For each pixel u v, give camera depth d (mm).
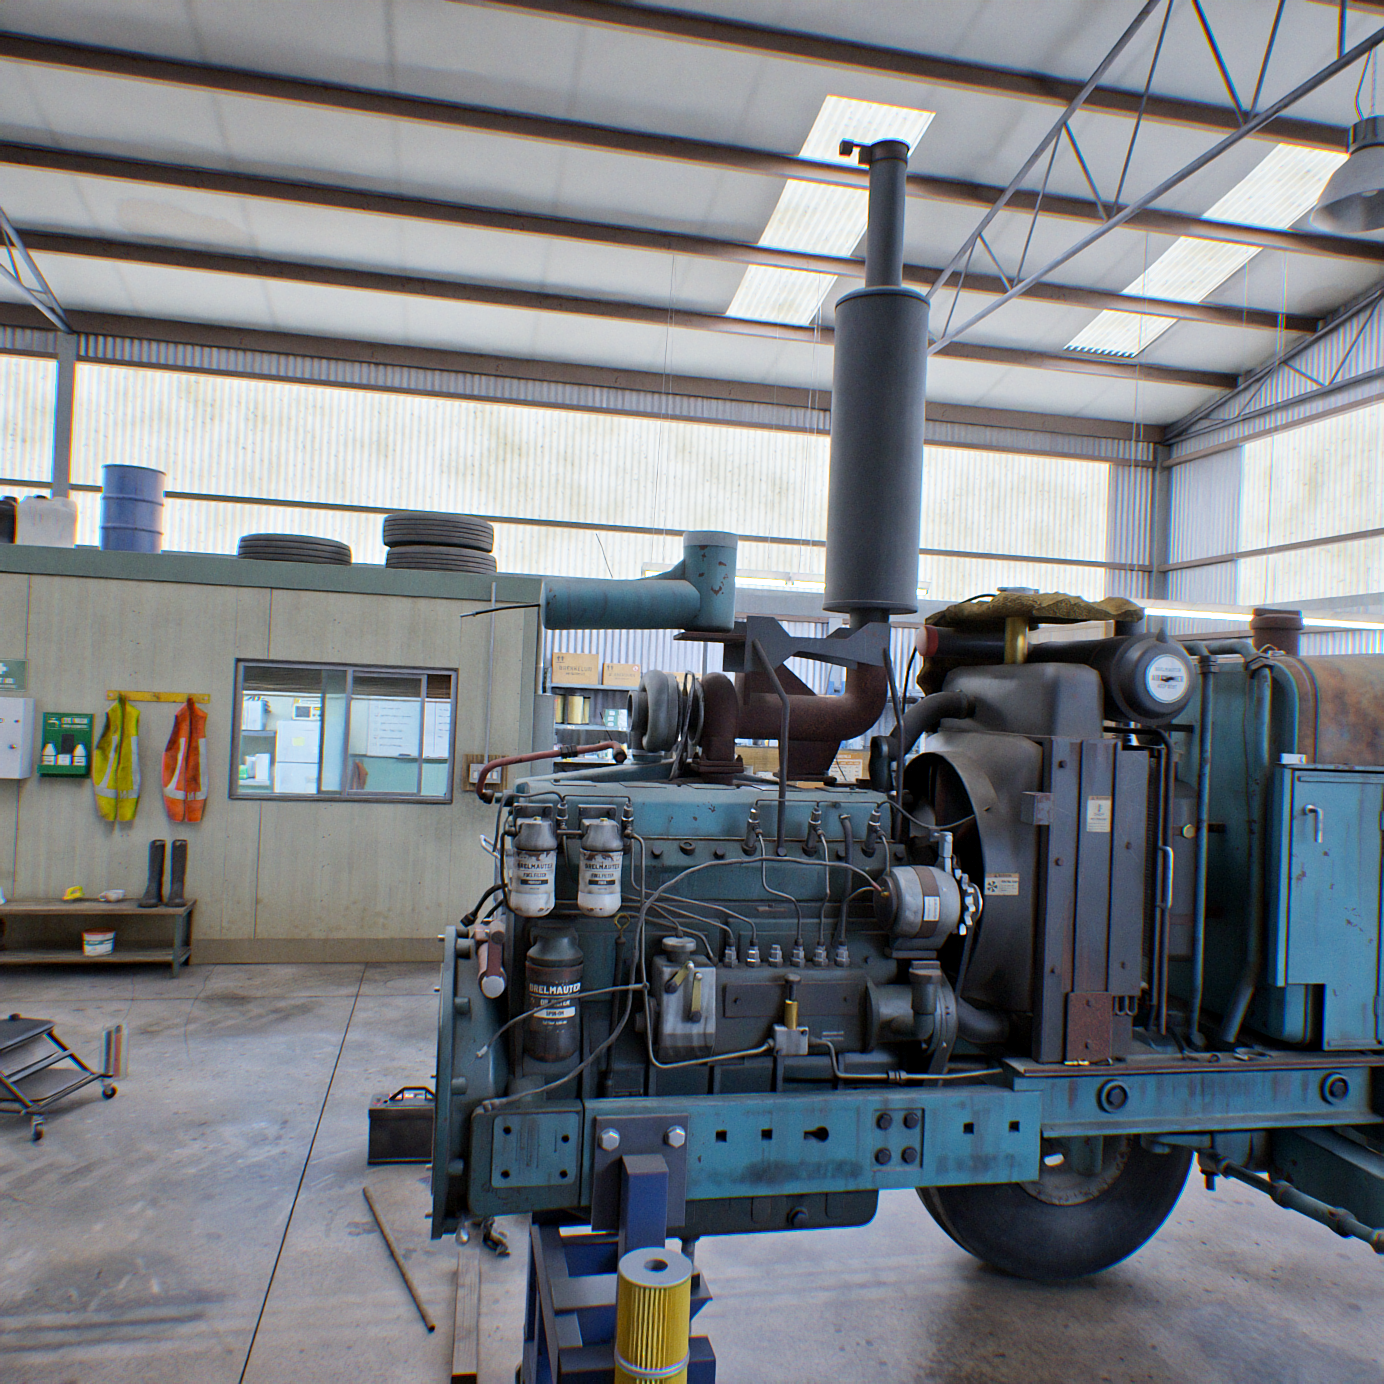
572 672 10746
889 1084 2325
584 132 7971
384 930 7291
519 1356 3053
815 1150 2159
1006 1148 2245
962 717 2620
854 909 2337
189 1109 4688
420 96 7673
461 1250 3611
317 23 7040
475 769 7359
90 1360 2962
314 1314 3215
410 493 10949
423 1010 6247
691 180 8503
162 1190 3946
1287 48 7277
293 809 7173
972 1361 3122
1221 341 10852
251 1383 2891
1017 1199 3500
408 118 7659
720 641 2525
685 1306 1880
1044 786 2288
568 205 8792
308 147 8138
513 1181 2032
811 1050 2201
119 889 6951
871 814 2343
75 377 10220
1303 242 9247
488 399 10999
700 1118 2110
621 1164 2062
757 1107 2134
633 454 11424
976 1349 3181
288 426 10699
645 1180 1999
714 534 2444
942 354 10805
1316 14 7028
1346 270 9713
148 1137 4390
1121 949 2338
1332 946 2397
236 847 7099
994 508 12283
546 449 11231
